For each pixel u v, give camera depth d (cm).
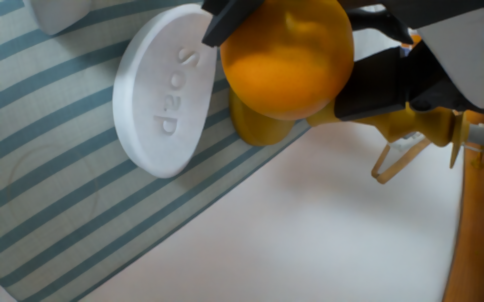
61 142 11.7
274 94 10.5
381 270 30.9
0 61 8.2
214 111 19.2
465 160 43.6
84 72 11.8
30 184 10.7
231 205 49.9
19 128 9.8
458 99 8.4
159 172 13.1
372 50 42.4
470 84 5.9
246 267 36.6
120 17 12.4
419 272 28.4
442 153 50.7
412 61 9.3
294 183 52.6
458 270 24.3
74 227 13.0
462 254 26.1
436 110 13.0
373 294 28.0
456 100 8.6
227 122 20.4
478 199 33.3
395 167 40.7
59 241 12.3
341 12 9.6
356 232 38.2
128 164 15.0
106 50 12.4
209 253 40.0
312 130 72.0
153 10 13.7
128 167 15.1
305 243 38.6
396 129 14.6
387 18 19.5
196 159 18.9
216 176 20.8
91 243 13.9
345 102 12.2
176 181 18.0
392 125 14.5
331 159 57.8
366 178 49.5
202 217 48.0
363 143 61.4
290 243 39.2
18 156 10.0
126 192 15.3
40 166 11.0
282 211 46.1
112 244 15.1
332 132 69.0
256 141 22.1
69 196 12.5
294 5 8.9
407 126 14.4
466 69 5.4
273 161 61.2
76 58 11.3
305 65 9.5
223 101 19.6
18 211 10.2
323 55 9.4
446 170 45.3
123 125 12.3
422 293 25.4
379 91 10.4
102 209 14.2
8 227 9.8
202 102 15.0
